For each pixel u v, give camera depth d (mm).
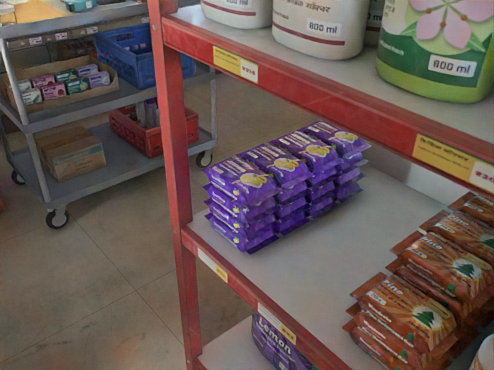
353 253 731
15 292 1775
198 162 2455
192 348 959
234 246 739
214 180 703
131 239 2032
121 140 2437
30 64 3067
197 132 2401
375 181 897
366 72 439
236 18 534
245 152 770
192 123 2358
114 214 2172
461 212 628
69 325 1655
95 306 1726
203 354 992
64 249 1974
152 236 2051
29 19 1695
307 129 817
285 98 461
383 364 559
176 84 645
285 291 664
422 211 822
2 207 2162
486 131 346
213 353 994
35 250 1966
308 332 606
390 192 868
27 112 1864
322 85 418
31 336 1614
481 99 381
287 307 640
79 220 2132
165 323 1669
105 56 2233
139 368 1520
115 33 2292
